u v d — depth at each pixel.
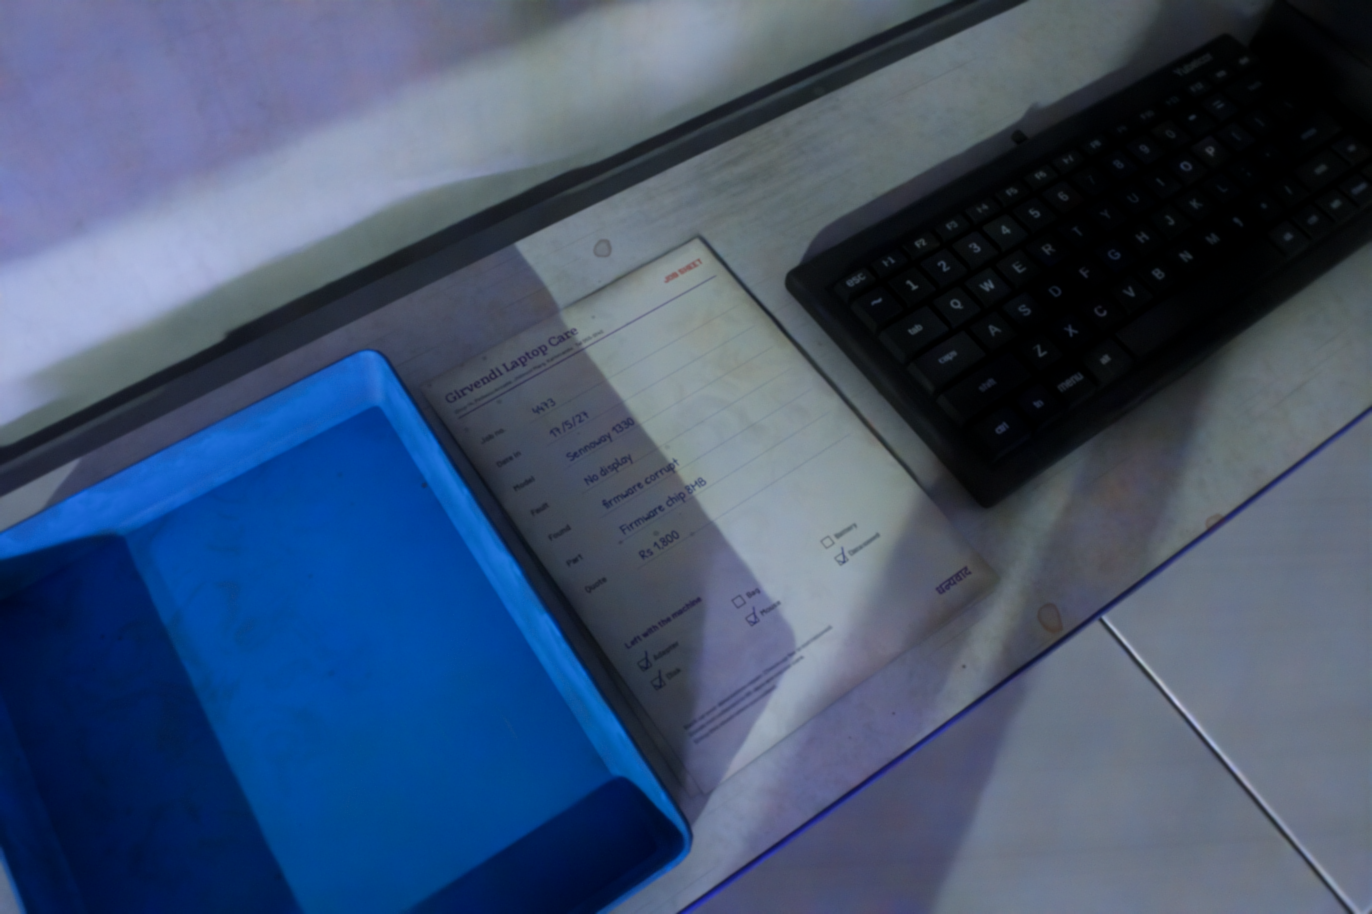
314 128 0.457
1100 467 0.474
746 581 0.442
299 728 0.406
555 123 0.540
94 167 0.409
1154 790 0.567
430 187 0.524
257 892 0.378
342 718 0.408
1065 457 0.476
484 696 0.414
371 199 0.507
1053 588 0.446
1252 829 0.559
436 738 0.406
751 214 0.534
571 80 0.523
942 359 0.473
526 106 0.519
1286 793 0.568
